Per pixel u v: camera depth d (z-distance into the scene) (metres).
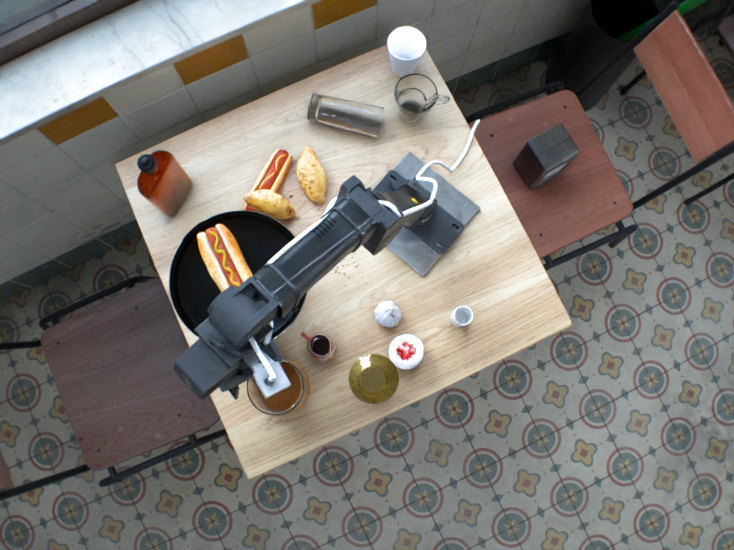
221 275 1.146
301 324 1.296
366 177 1.348
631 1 1.791
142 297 1.587
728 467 1.960
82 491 1.942
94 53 1.198
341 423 1.263
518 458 1.967
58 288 2.052
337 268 1.316
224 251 1.154
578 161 1.652
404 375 1.279
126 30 1.206
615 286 2.061
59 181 1.497
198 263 1.195
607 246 2.083
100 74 1.190
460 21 1.657
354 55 1.587
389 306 1.264
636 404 1.996
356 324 1.296
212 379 0.832
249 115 1.371
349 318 1.298
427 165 1.264
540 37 1.994
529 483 1.954
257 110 1.373
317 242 0.851
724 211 2.107
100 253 2.059
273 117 1.371
